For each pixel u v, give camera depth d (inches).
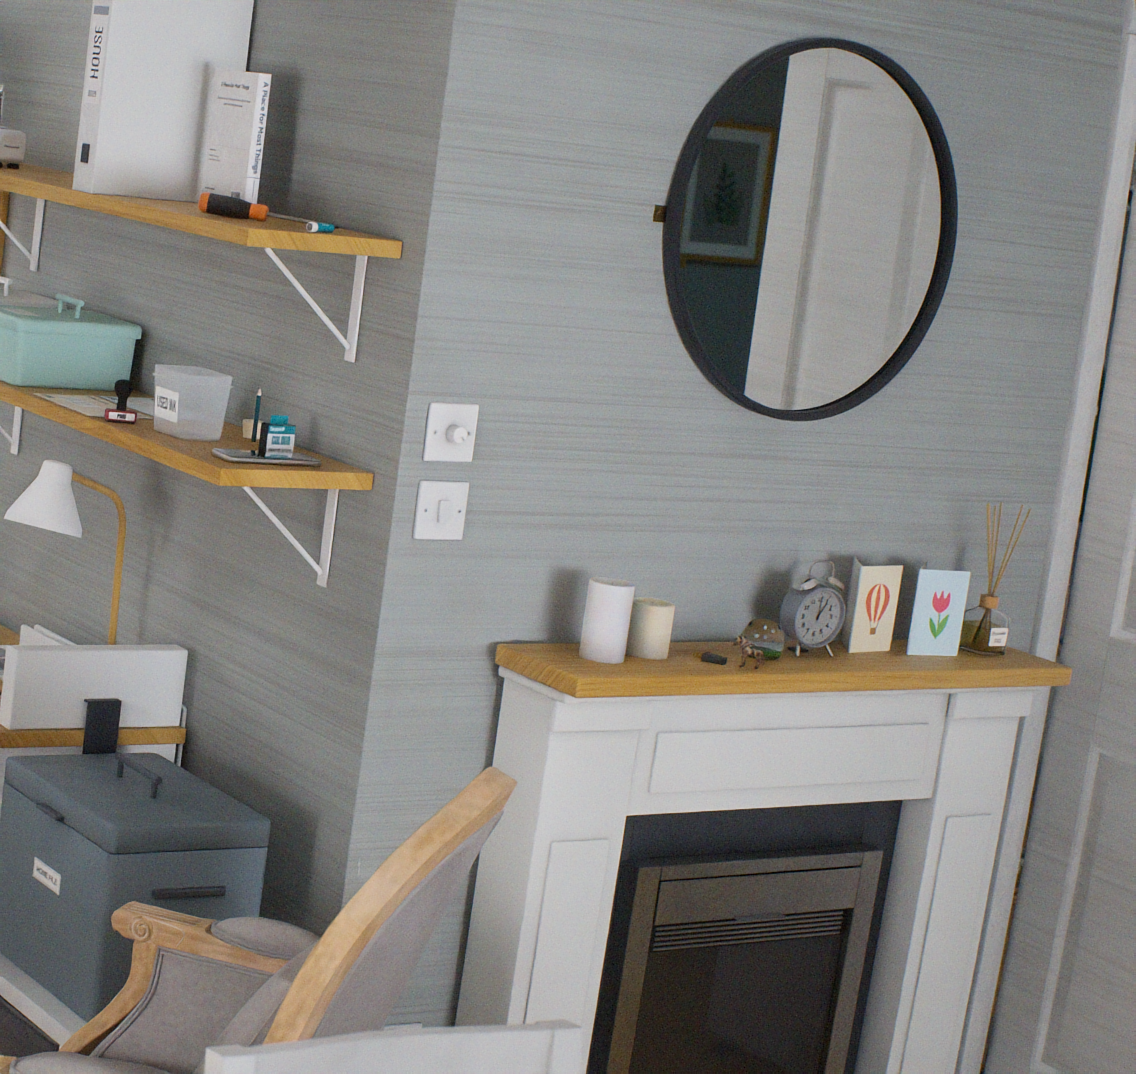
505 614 159.00
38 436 194.08
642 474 161.90
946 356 172.24
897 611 174.56
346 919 119.11
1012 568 179.10
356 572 156.98
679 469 163.21
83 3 189.29
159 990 147.46
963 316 172.30
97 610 185.49
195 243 174.48
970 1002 185.28
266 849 156.35
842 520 170.57
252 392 167.79
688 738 160.12
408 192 152.94
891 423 171.01
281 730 163.94
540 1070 102.84
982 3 167.96
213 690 171.30
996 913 184.26
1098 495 179.92
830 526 170.17
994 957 185.12
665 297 160.10
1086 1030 179.16
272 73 166.37
